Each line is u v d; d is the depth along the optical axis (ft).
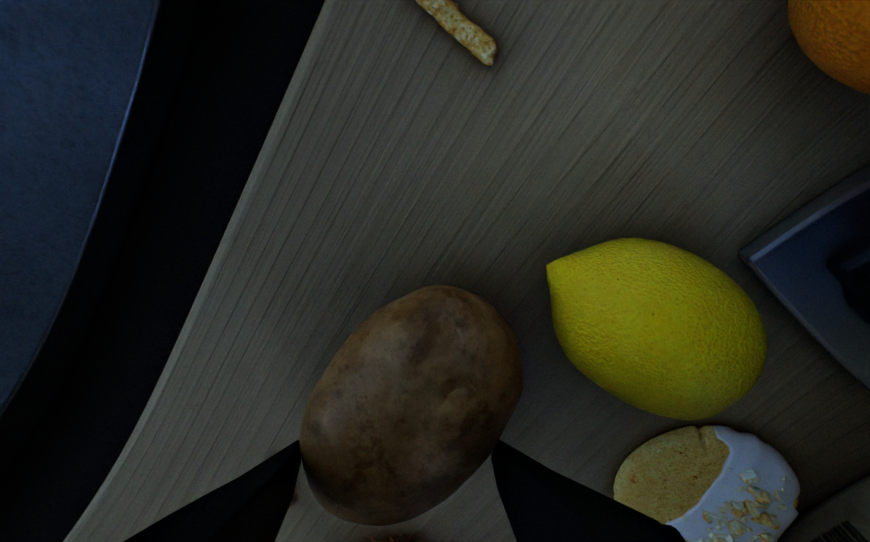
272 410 0.791
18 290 0.953
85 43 0.772
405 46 0.563
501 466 0.620
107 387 1.176
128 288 1.065
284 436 0.812
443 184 0.625
